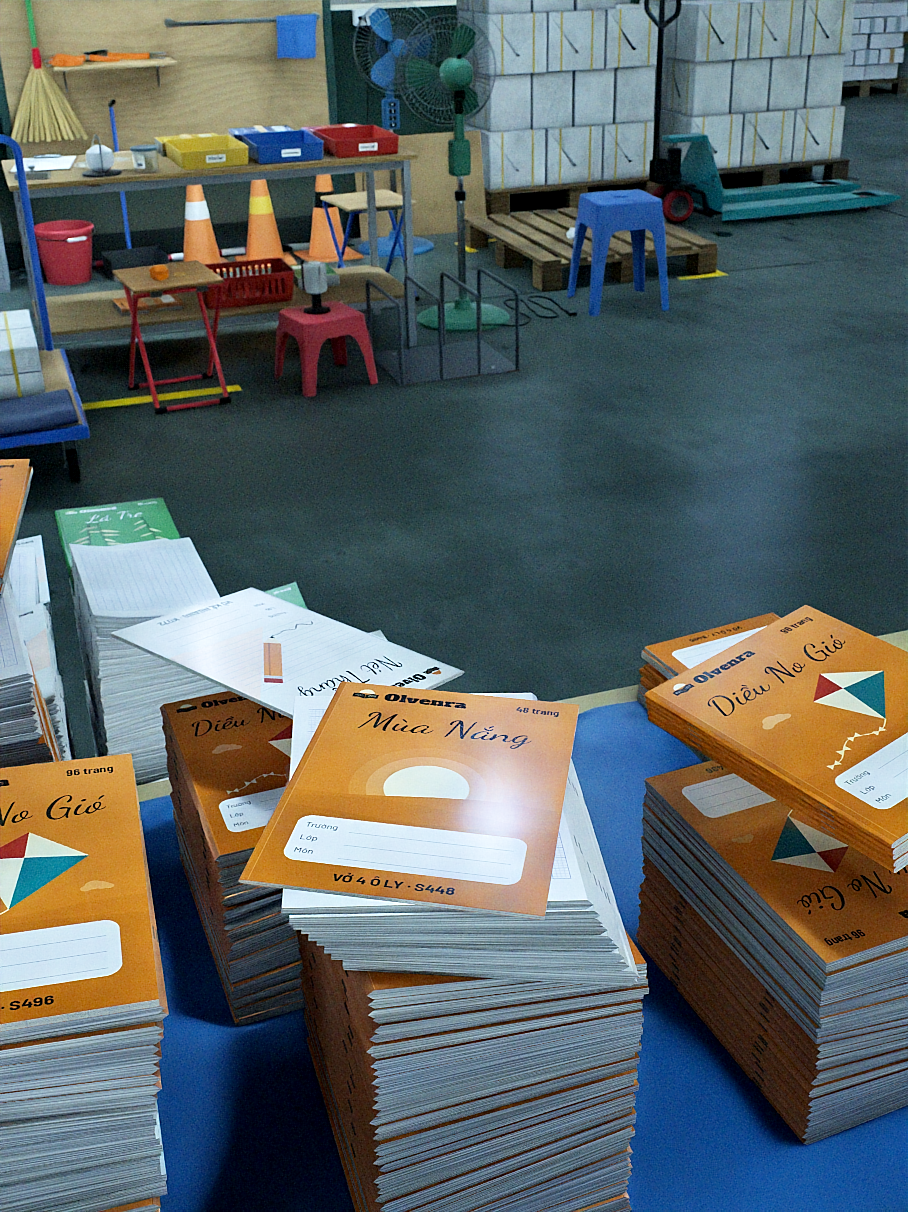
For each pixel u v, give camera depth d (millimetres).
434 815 817
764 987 997
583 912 751
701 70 8008
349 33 6942
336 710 931
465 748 889
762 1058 1022
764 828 1045
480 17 7514
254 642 1142
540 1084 830
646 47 7759
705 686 1037
